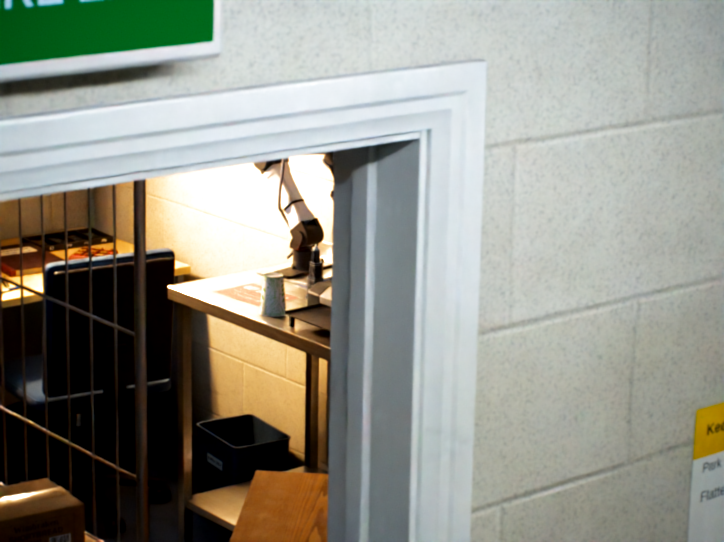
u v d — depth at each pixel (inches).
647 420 107.48
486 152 96.02
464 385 97.17
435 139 93.32
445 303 95.49
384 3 90.21
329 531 102.71
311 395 254.16
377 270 96.82
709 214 107.20
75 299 246.24
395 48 91.15
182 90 84.34
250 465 254.82
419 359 95.95
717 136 106.32
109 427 289.59
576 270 101.60
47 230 285.71
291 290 238.32
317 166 250.24
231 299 234.21
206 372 274.81
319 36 88.29
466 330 96.49
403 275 95.45
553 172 99.13
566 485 104.49
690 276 107.26
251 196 261.32
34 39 76.14
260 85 86.62
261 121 86.46
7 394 287.08
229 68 85.62
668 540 110.77
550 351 101.63
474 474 100.03
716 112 105.88
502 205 97.40
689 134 104.88
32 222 283.87
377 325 97.43
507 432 100.89
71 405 252.63
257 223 261.20
